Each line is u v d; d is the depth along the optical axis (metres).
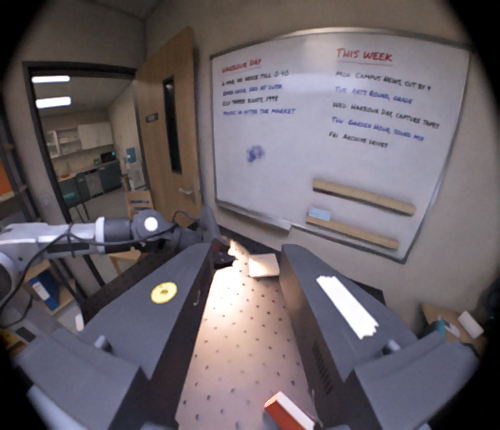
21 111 0.399
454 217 0.377
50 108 1.888
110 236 0.184
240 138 0.896
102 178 3.771
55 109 2.065
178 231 0.277
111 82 2.048
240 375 0.334
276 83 0.666
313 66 0.548
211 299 0.545
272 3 0.513
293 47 0.555
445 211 0.401
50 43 0.420
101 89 2.174
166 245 0.257
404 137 0.438
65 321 0.679
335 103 0.560
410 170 0.460
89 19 0.572
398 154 0.474
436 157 0.373
